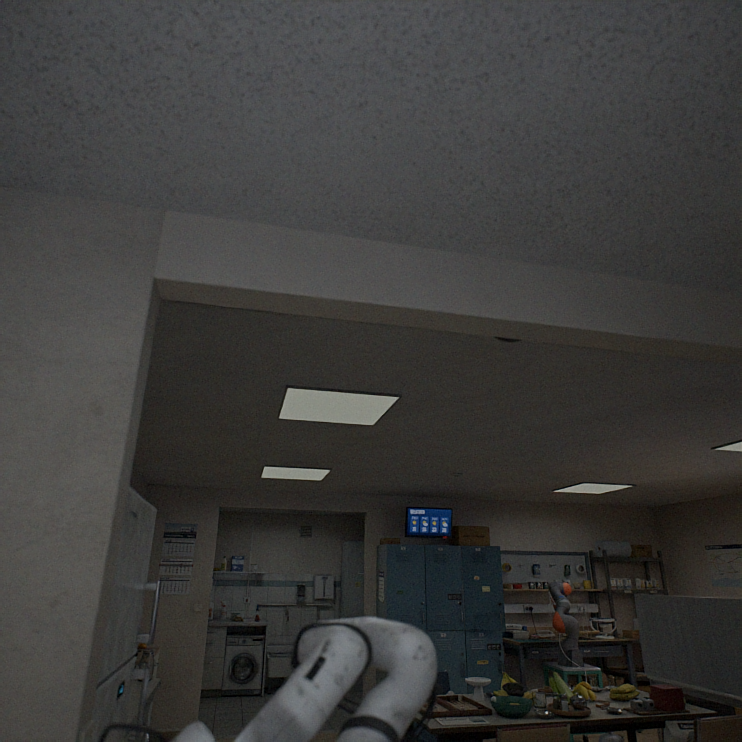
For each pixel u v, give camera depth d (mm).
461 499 6514
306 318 1988
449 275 1539
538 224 1444
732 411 3031
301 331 2095
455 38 946
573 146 1180
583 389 2703
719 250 1547
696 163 1223
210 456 4343
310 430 3526
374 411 3058
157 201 1371
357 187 1314
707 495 6097
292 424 3391
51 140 1179
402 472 4919
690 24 915
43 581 1062
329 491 6082
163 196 1352
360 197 1349
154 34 944
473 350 2252
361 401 2885
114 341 1257
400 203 1369
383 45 960
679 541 6619
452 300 1512
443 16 908
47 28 933
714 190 1307
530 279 1602
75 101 1079
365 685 5583
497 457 4260
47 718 989
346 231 1483
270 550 8093
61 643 1034
